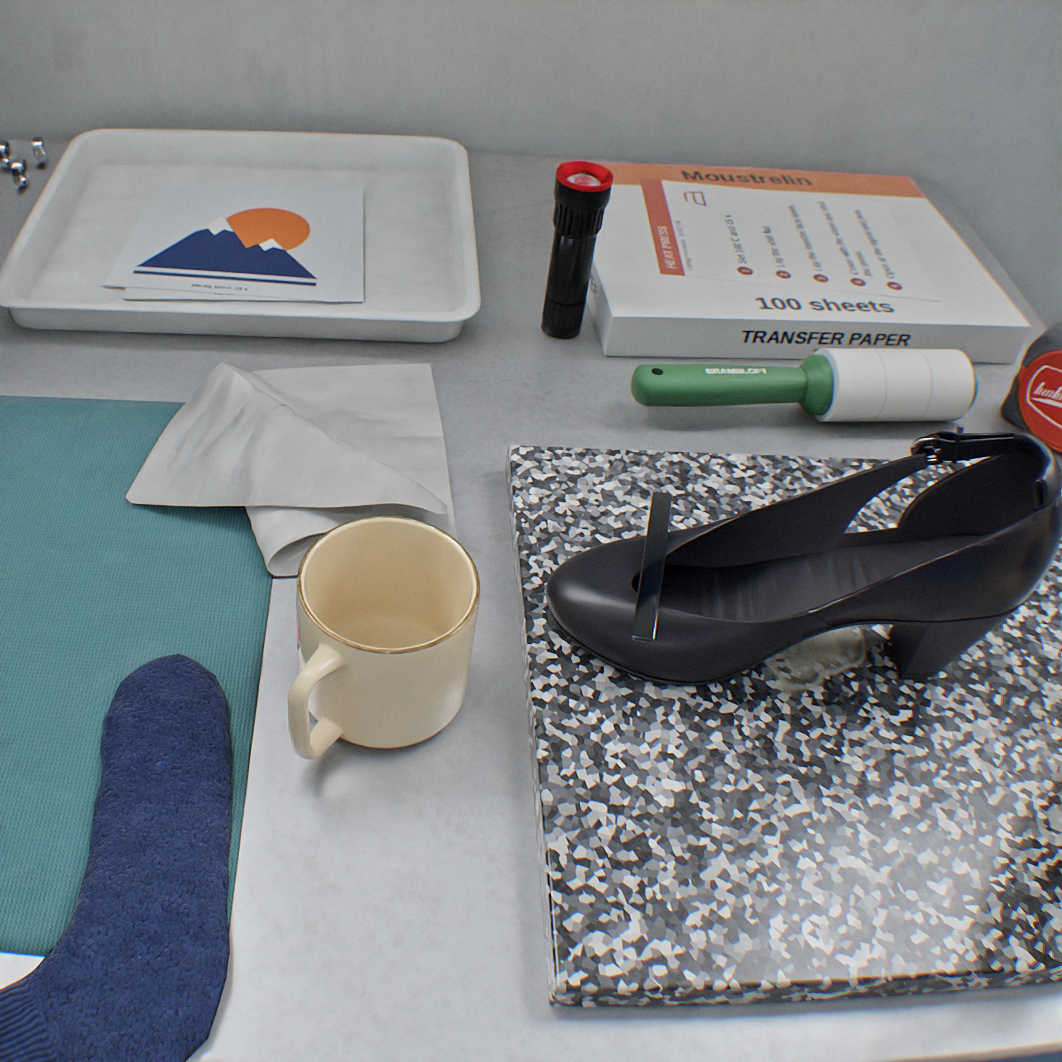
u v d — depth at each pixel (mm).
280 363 726
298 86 957
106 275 803
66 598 565
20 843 455
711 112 953
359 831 466
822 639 524
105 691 520
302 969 417
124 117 981
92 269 809
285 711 515
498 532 609
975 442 454
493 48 926
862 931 407
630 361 735
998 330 726
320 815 472
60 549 592
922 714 489
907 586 451
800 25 895
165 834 453
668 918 415
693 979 394
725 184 869
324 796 480
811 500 503
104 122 985
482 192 916
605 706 495
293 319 731
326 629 455
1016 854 430
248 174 929
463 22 912
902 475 481
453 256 826
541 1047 393
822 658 515
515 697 523
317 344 743
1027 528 425
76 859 451
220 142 929
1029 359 661
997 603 447
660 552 503
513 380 717
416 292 791
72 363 722
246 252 823
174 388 704
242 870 451
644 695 500
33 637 544
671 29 906
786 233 809
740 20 896
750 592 524
